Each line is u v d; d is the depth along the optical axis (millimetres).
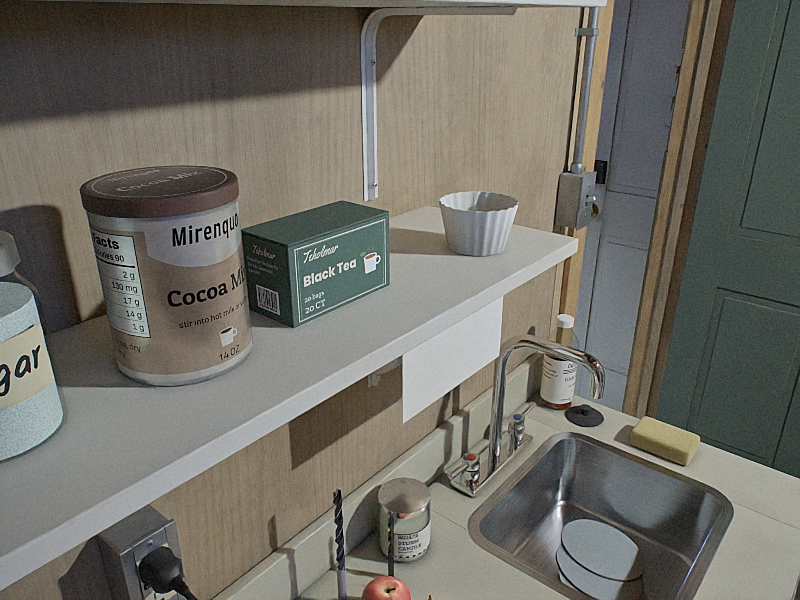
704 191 2031
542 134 1149
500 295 666
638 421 1293
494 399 1107
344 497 959
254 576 820
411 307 599
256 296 579
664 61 2261
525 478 1143
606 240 2614
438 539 999
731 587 916
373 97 774
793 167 1858
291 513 871
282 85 675
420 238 787
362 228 594
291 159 710
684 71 1996
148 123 571
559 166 1236
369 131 791
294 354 515
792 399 2057
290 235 549
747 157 1929
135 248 425
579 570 1086
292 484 857
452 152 947
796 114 1813
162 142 586
